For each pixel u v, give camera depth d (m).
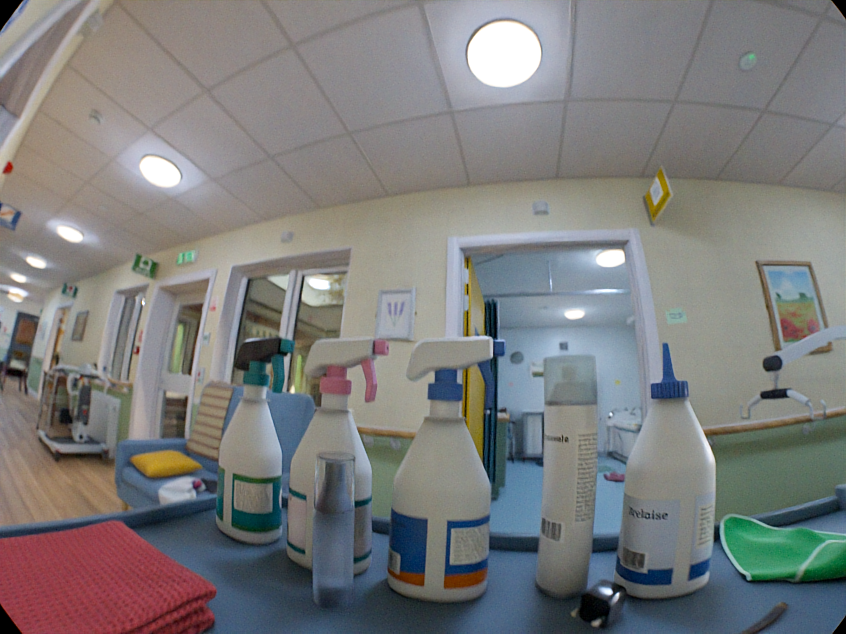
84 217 2.125
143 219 2.314
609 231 1.673
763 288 1.315
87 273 3.617
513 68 1.080
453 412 0.272
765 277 1.309
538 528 2.147
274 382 0.329
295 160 1.793
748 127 1.095
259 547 0.266
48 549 0.105
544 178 1.882
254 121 1.444
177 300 3.009
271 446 0.315
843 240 1.150
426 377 1.754
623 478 3.235
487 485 0.249
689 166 1.517
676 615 0.143
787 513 0.212
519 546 0.305
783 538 0.178
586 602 0.171
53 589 0.077
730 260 1.423
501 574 0.253
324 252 2.229
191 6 0.746
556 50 1.024
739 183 1.501
